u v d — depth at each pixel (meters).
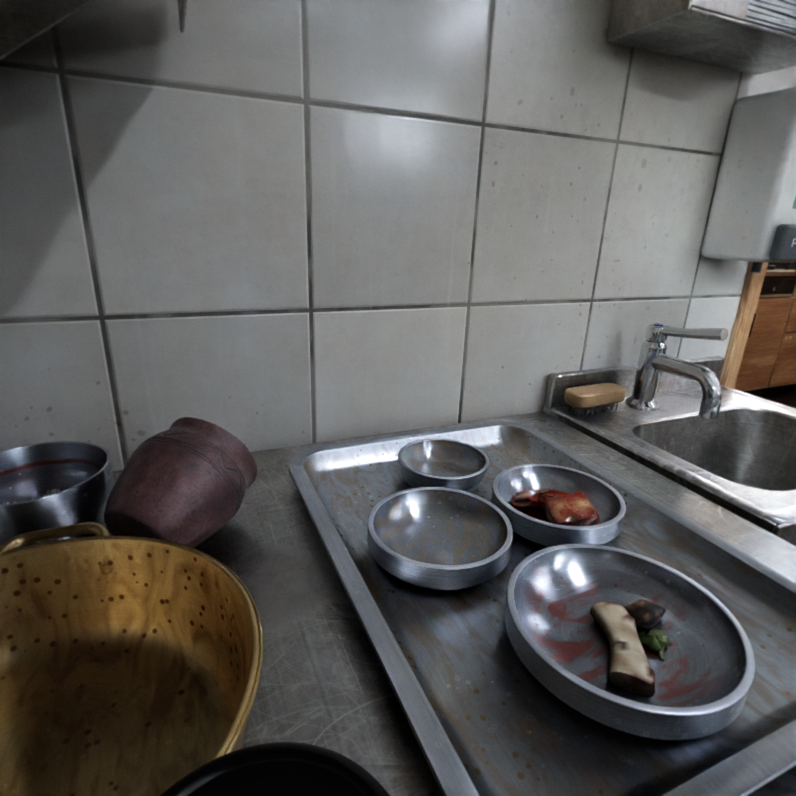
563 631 0.316
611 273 0.709
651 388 0.720
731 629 0.300
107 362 0.491
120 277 0.472
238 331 0.531
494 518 0.411
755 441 0.765
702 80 0.664
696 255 0.764
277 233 0.515
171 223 0.475
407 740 0.256
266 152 0.487
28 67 0.401
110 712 0.263
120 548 0.298
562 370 0.731
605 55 0.597
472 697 0.279
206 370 0.531
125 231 0.462
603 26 0.584
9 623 0.286
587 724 0.266
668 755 0.252
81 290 0.463
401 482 0.504
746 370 3.343
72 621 0.302
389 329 0.600
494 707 0.274
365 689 0.283
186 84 0.445
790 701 0.284
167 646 0.301
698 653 0.302
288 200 0.509
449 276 0.609
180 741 0.250
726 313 0.835
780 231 0.661
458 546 0.395
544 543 0.406
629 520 0.449
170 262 0.485
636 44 0.593
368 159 0.527
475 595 0.355
